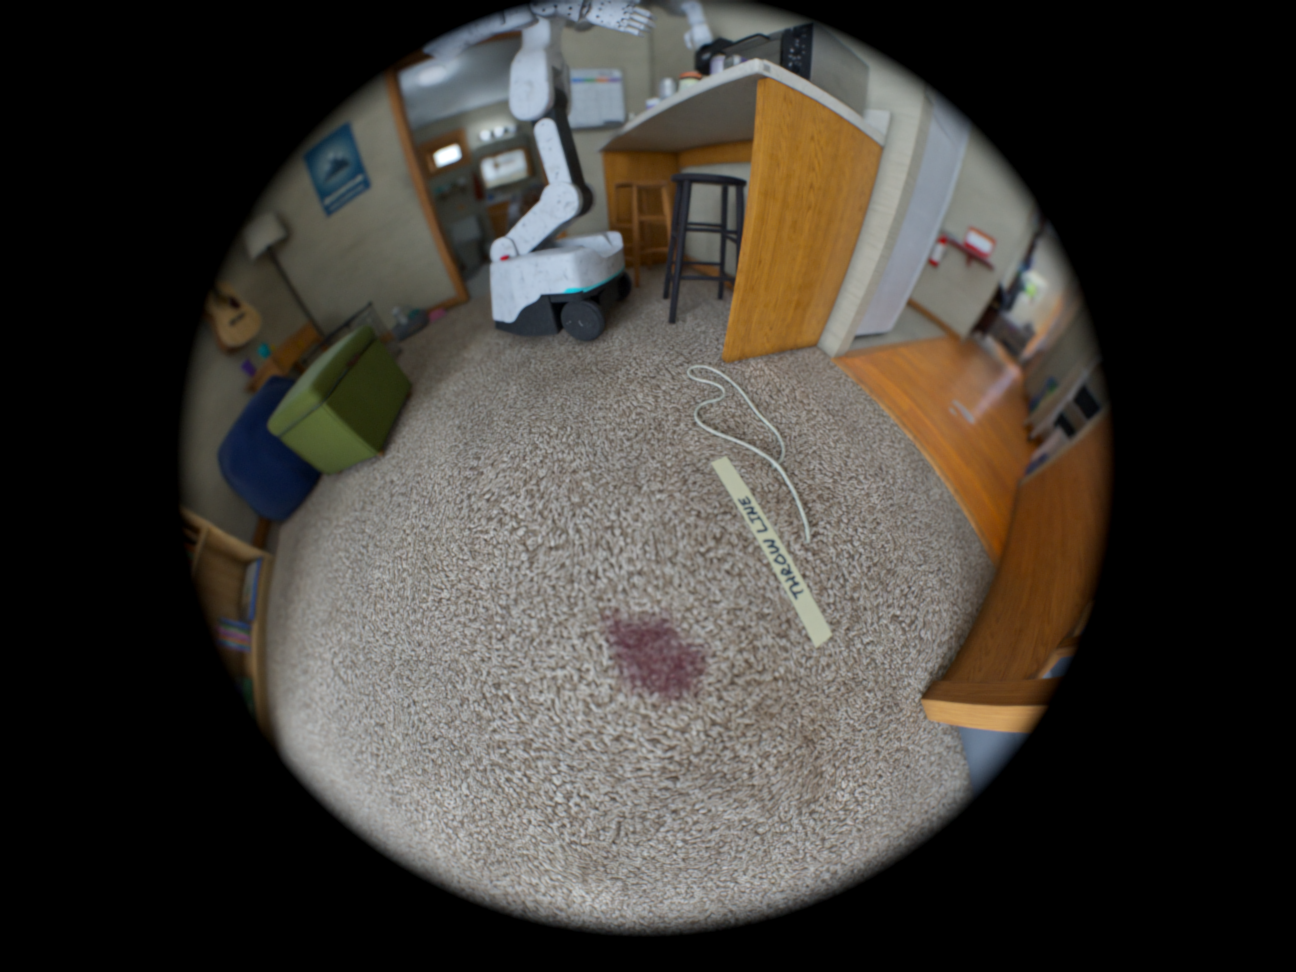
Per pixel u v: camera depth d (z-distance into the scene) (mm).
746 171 750
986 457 581
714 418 719
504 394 832
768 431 686
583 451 671
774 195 402
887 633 357
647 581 484
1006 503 446
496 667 377
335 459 587
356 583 437
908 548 456
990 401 819
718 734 305
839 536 502
